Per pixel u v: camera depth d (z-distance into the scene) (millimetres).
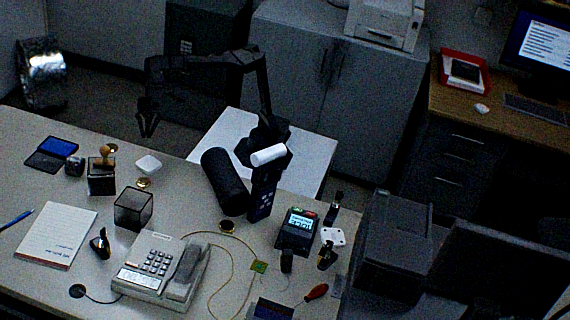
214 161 1549
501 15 2701
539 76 2729
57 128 1722
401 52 2595
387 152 2922
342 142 2981
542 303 1009
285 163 1946
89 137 1703
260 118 1916
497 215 3065
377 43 2630
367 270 1167
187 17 2920
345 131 2934
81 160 1531
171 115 3380
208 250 1333
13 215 1409
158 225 1443
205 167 1569
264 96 1785
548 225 2286
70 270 1293
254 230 1468
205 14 2872
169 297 1213
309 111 2936
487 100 2585
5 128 1693
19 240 1345
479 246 982
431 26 2874
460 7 2756
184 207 1507
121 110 3460
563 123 2484
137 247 1333
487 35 2791
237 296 1292
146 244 1344
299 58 2770
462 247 997
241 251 1405
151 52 3586
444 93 2578
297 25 2687
